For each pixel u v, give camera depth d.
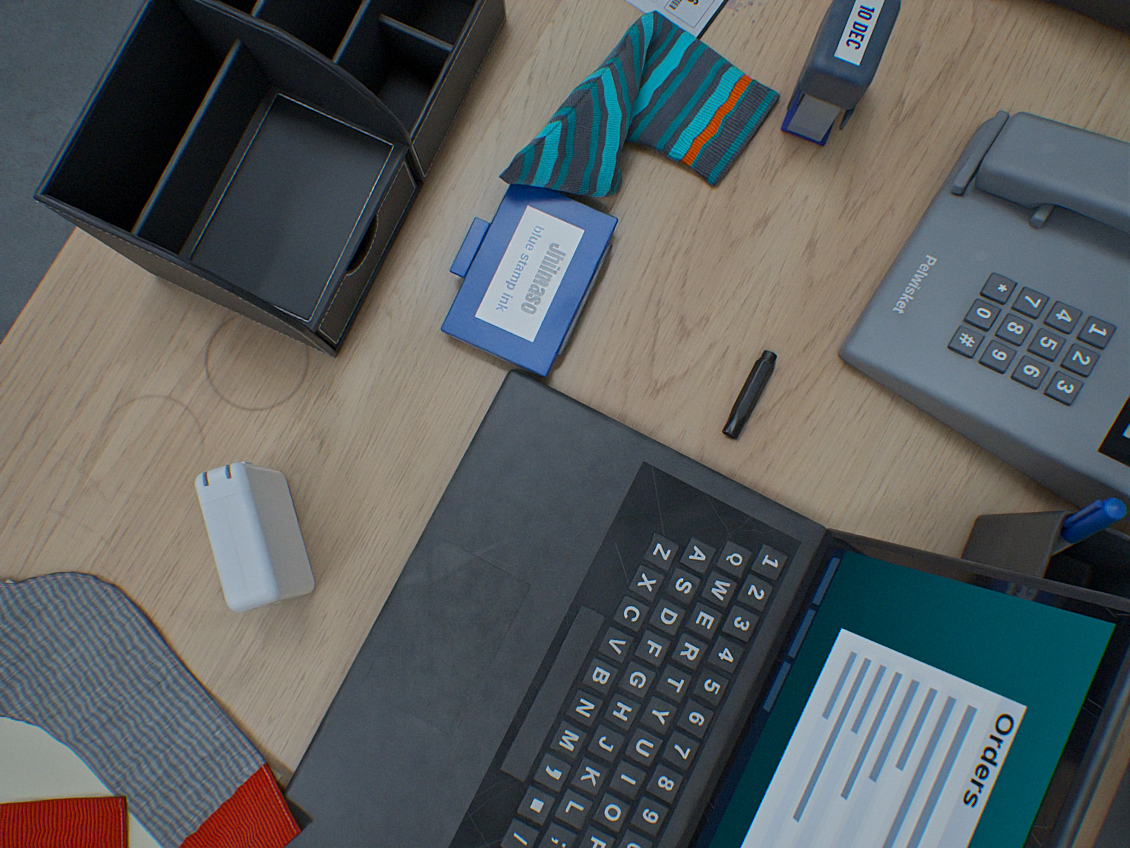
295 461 0.564
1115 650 0.340
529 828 0.520
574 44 0.603
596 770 0.525
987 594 0.408
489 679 0.532
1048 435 0.518
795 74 0.603
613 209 0.589
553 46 0.603
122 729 0.535
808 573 0.539
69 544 0.555
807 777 0.452
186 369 0.570
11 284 1.330
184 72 0.511
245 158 0.528
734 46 0.605
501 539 0.543
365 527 0.559
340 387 0.570
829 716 0.460
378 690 0.530
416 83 0.593
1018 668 0.373
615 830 0.521
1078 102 0.603
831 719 0.458
